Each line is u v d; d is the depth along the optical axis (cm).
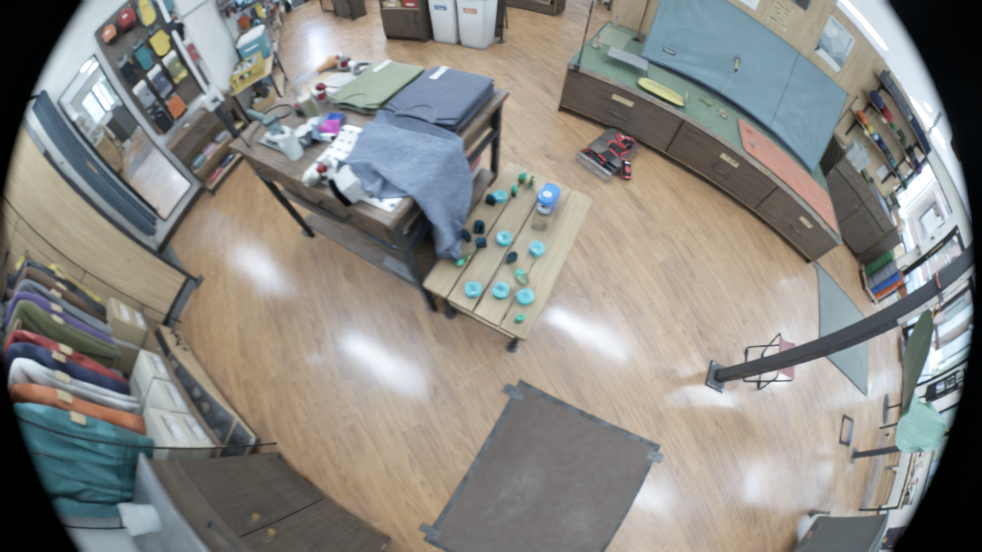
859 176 110.7
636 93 156.8
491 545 100.1
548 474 114.1
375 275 151.1
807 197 128.0
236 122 171.7
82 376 26.9
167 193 143.3
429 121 77.0
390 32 253.8
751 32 112.3
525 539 101.3
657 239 161.7
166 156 128.5
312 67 250.6
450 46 252.1
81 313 39.7
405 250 86.6
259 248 157.7
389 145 77.3
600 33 193.4
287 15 396.6
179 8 62.7
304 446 115.5
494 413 125.8
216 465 65.5
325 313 142.5
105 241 66.8
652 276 152.2
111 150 75.0
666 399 126.2
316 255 155.6
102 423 26.5
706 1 116.7
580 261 155.1
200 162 151.6
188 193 165.8
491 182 129.7
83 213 46.5
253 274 150.7
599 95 173.9
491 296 99.7
